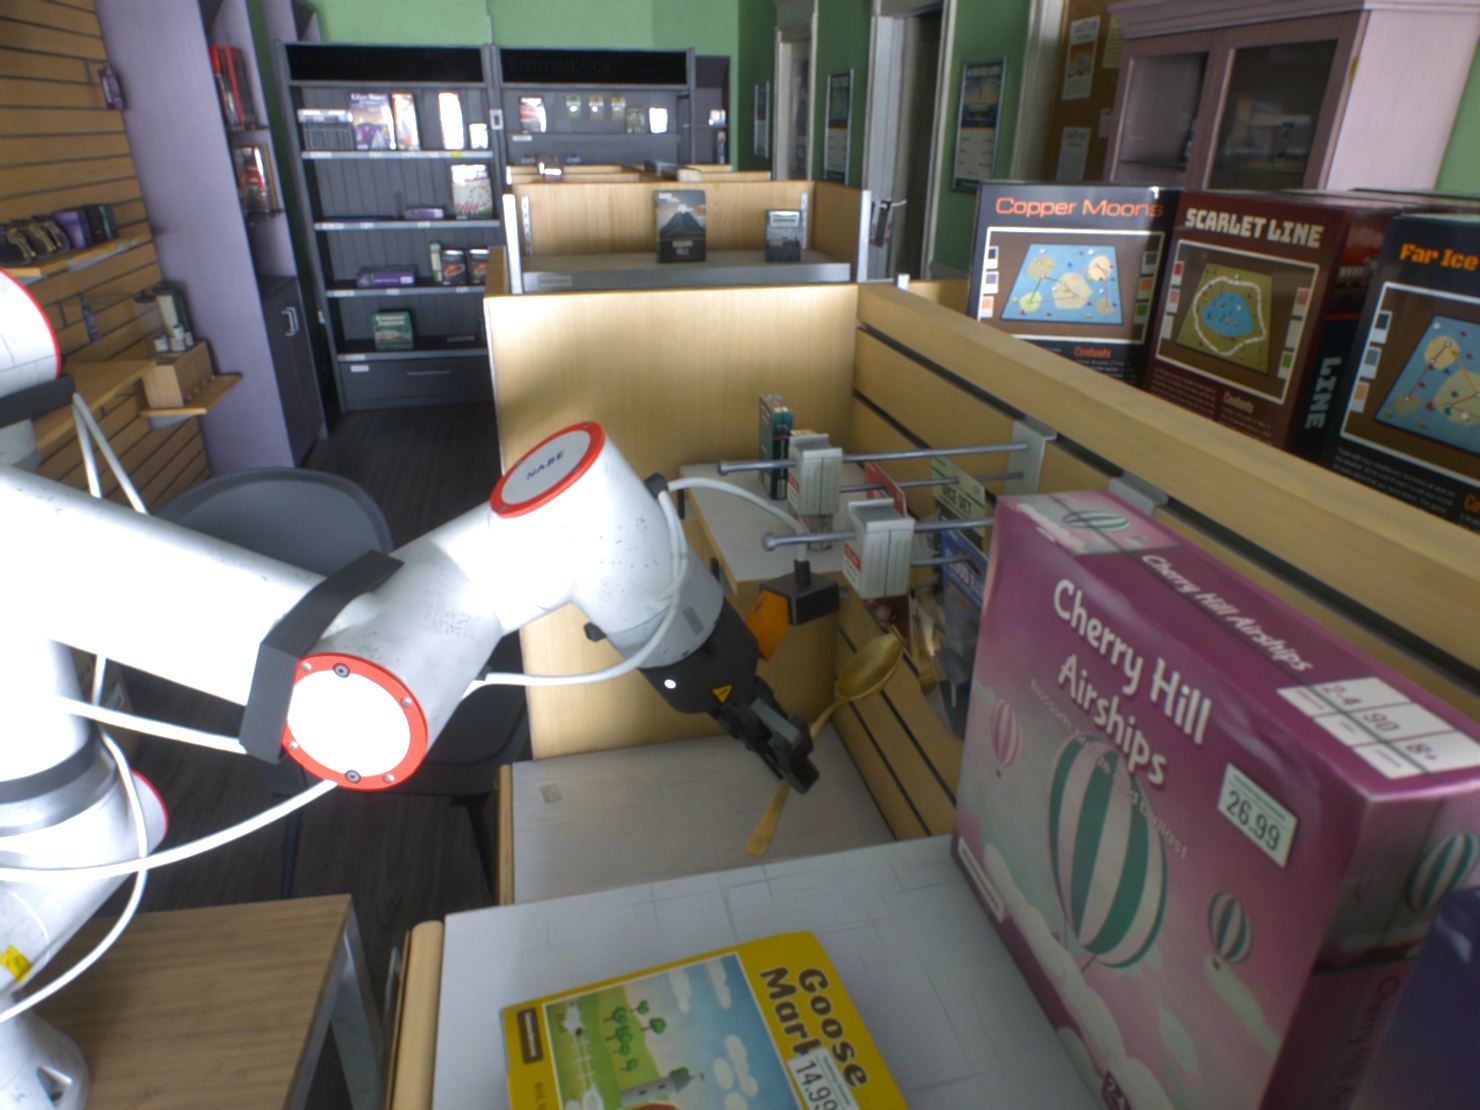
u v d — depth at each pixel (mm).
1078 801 352
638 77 4805
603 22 7375
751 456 1050
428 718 454
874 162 6022
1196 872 288
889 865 472
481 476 4273
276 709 450
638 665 582
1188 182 2732
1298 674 270
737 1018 352
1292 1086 268
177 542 470
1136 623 308
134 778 811
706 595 573
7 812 702
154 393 3302
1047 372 653
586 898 452
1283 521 454
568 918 440
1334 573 427
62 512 462
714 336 983
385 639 457
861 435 1026
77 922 743
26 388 631
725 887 459
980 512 652
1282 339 694
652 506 547
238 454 3979
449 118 4737
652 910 445
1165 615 302
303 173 4648
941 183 5085
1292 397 690
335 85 4525
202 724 2521
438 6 6087
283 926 902
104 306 3097
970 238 4817
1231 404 751
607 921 439
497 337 935
